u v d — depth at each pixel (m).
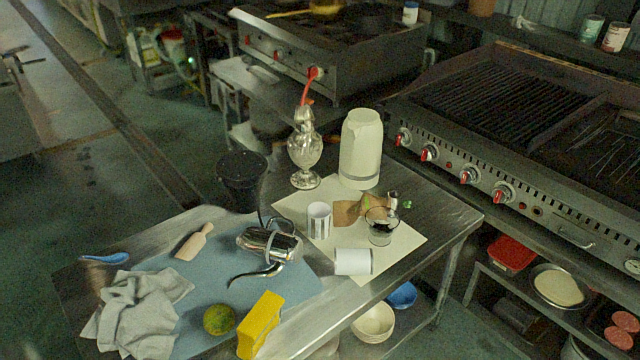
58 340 1.851
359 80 2.168
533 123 1.582
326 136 2.770
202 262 1.292
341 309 1.167
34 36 4.793
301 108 1.498
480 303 1.803
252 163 1.376
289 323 1.132
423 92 1.776
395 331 1.718
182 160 2.919
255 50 2.533
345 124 1.467
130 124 3.355
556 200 1.281
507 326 1.718
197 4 4.525
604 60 1.782
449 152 1.586
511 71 1.947
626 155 1.415
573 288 1.542
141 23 4.258
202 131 3.217
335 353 1.597
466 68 1.941
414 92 1.767
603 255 1.269
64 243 2.303
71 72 4.079
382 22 2.112
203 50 3.162
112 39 4.158
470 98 1.731
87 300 1.185
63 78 3.933
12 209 2.515
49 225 2.411
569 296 1.513
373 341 1.599
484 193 1.564
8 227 2.396
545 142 1.474
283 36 2.199
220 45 3.925
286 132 2.805
